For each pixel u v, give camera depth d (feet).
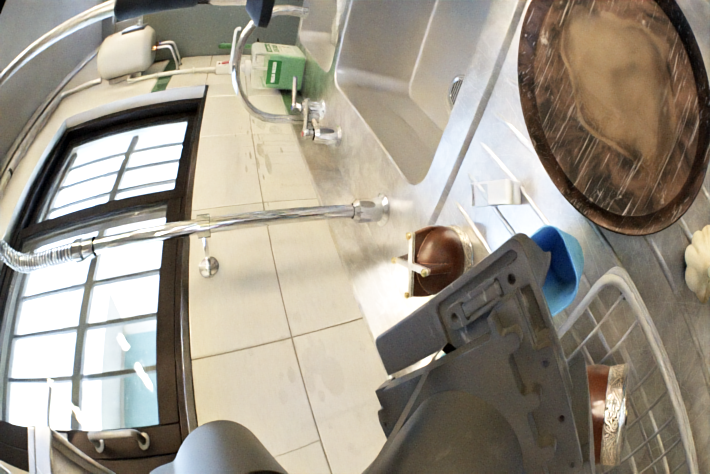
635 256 0.563
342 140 2.401
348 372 1.438
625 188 0.570
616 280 0.408
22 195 0.818
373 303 1.704
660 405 0.419
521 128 0.952
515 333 0.248
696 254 0.269
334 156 2.586
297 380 1.311
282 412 1.186
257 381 1.227
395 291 1.828
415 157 1.916
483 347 0.278
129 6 0.452
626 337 0.556
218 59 3.763
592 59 0.582
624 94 0.499
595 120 0.637
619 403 0.434
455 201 1.350
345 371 1.435
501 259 0.306
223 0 0.684
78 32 2.239
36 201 1.094
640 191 0.514
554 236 0.792
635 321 0.527
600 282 0.449
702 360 0.250
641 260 0.540
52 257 0.679
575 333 0.803
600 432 0.464
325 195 2.192
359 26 2.217
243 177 2.082
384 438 1.276
